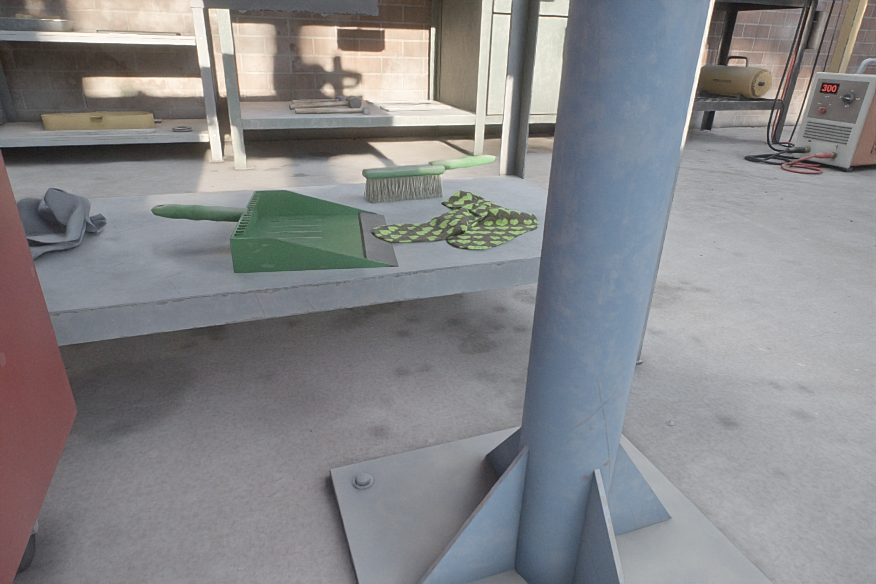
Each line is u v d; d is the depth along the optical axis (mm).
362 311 1107
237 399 827
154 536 598
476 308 1134
